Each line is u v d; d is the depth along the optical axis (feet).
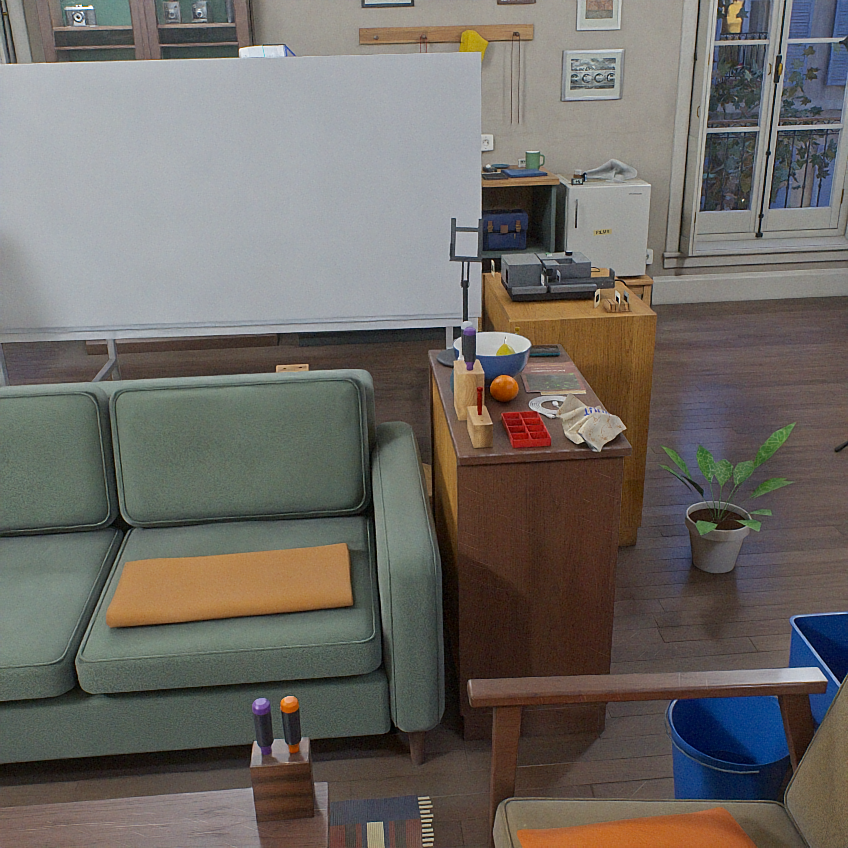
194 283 10.017
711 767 6.331
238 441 7.983
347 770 7.459
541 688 5.278
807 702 5.457
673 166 18.107
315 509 8.193
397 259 10.013
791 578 9.829
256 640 6.719
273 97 9.333
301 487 8.052
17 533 8.069
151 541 7.996
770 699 6.893
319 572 7.269
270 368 16.162
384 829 6.890
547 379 8.026
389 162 9.623
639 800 5.536
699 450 10.103
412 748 7.416
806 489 11.642
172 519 8.153
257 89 9.297
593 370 9.657
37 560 7.675
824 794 5.200
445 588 8.689
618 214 16.635
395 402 14.596
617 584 9.800
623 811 5.386
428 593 6.628
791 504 11.296
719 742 7.183
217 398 7.912
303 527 8.118
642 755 7.535
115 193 9.622
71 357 16.948
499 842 5.264
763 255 18.964
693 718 7.090
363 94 9.359
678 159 18.073
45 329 10.159
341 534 8.030
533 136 17.730
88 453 7.930
